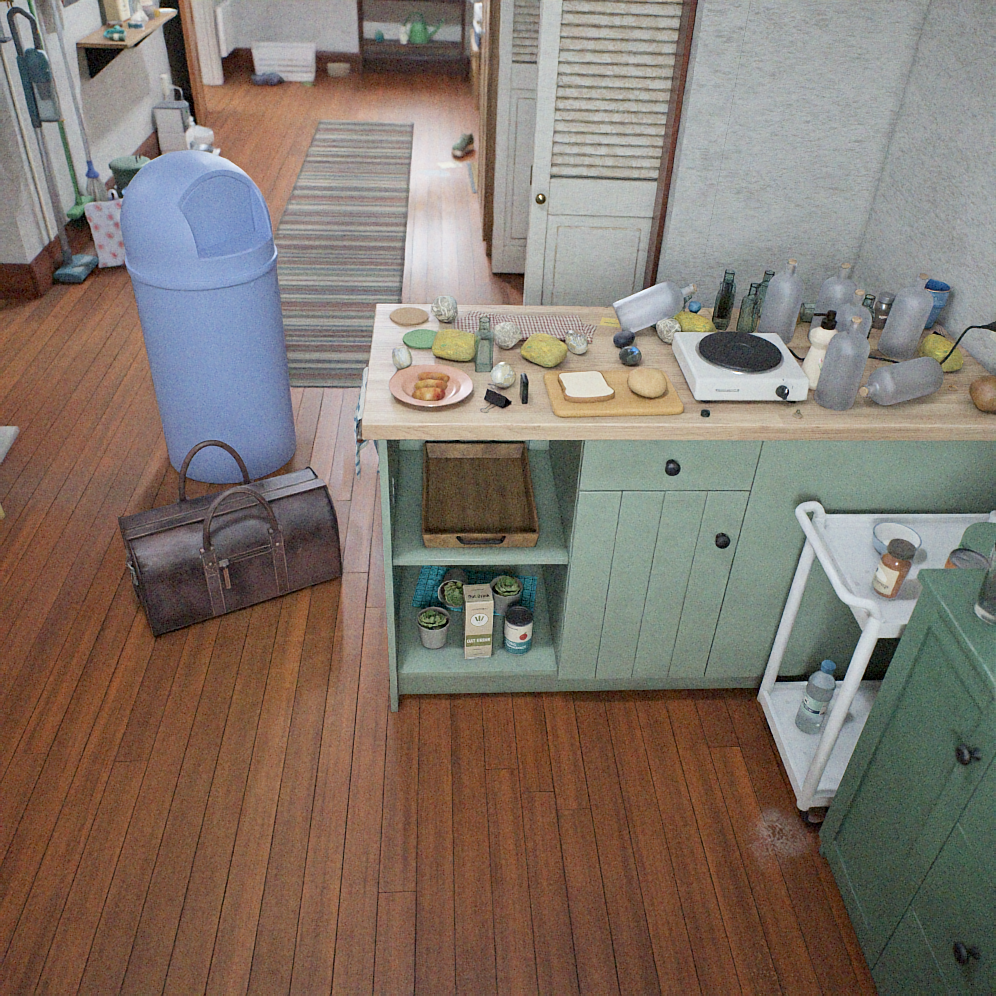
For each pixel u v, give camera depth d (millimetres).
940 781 1574
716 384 1921
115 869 2001
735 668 2367
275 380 3084
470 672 2344
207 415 3006
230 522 2532
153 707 2365
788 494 2033
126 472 3206
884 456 1986
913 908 1649
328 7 8330
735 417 1901
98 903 1933
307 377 3804
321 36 8468
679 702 2454
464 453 2456
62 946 1856
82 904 1929
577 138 2723
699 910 1977
